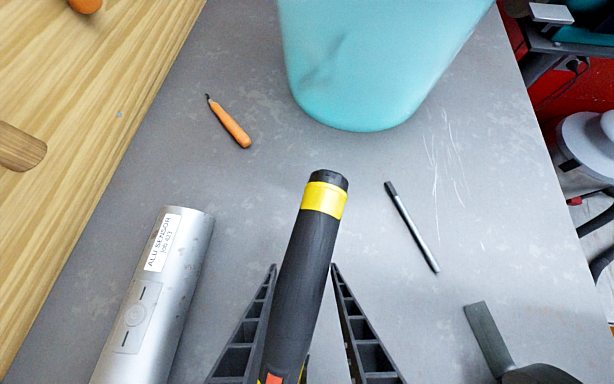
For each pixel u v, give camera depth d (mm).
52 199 266
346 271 289
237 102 401
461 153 363
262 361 162
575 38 599
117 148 341
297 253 172
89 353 251
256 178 341
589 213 1275
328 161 354
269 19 498
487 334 263
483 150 366
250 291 279
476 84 425
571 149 953
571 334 264
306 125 382
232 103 400
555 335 264
